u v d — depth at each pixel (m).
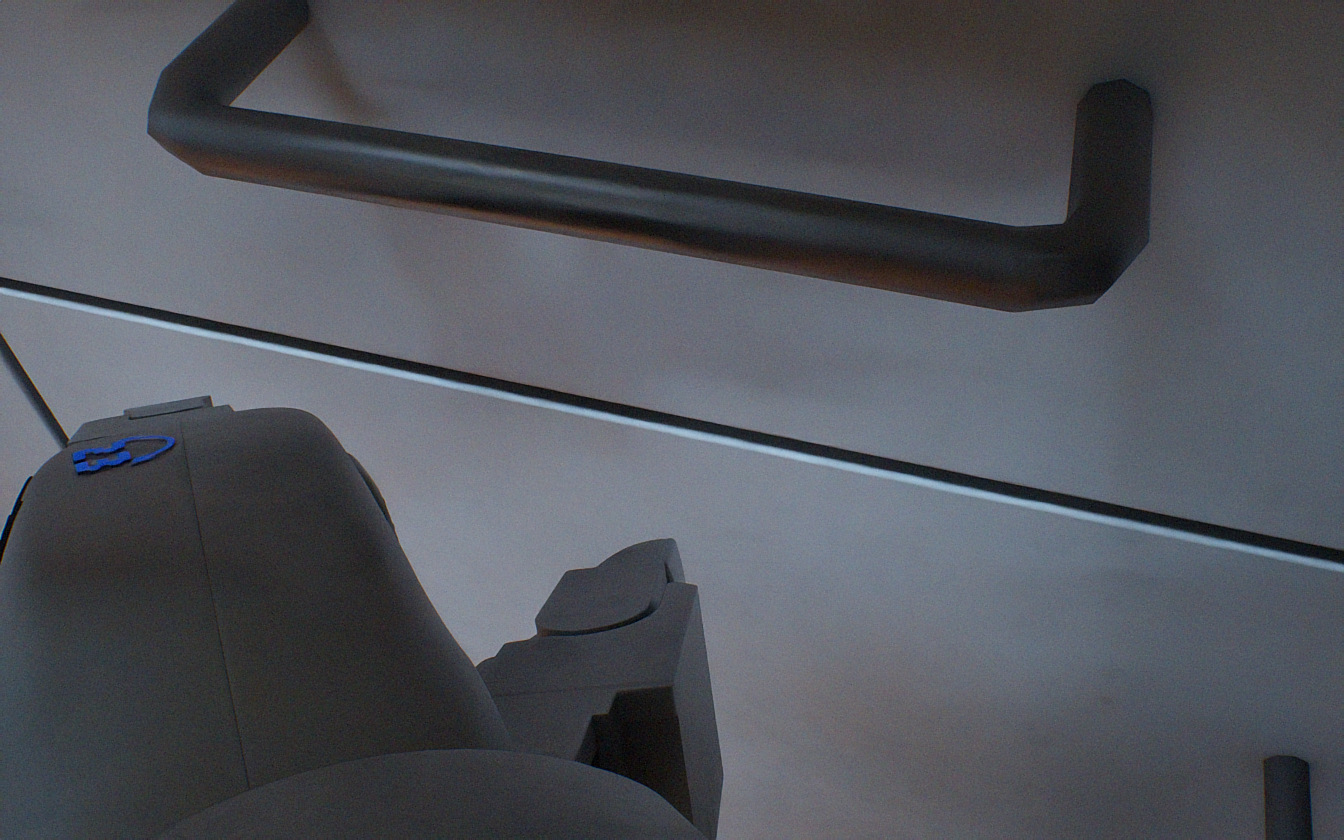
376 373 0.248
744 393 0.218
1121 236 0.130
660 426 0.234
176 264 0.241
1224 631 0.227
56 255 0.252
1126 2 0.142
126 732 0.074
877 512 0.232
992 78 0.155
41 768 0.073
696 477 0.241
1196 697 0.246
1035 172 0.164
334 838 0.053
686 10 0.162
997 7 0.148
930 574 0.242
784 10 0.157
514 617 0.312
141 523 0.092
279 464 0.105
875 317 0.194
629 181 0.139
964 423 0.206
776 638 0.279
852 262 0.133
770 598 0.267
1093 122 0.146
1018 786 0.298
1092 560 0.223
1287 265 0.162
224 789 0.069
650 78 0.172
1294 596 0.213
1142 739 0.264
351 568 0.091
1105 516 0.214
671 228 0.138
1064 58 0.150
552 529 0.273
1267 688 0.236
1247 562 0.210
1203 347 0.178
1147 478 0.202
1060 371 0.190
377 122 0.195
